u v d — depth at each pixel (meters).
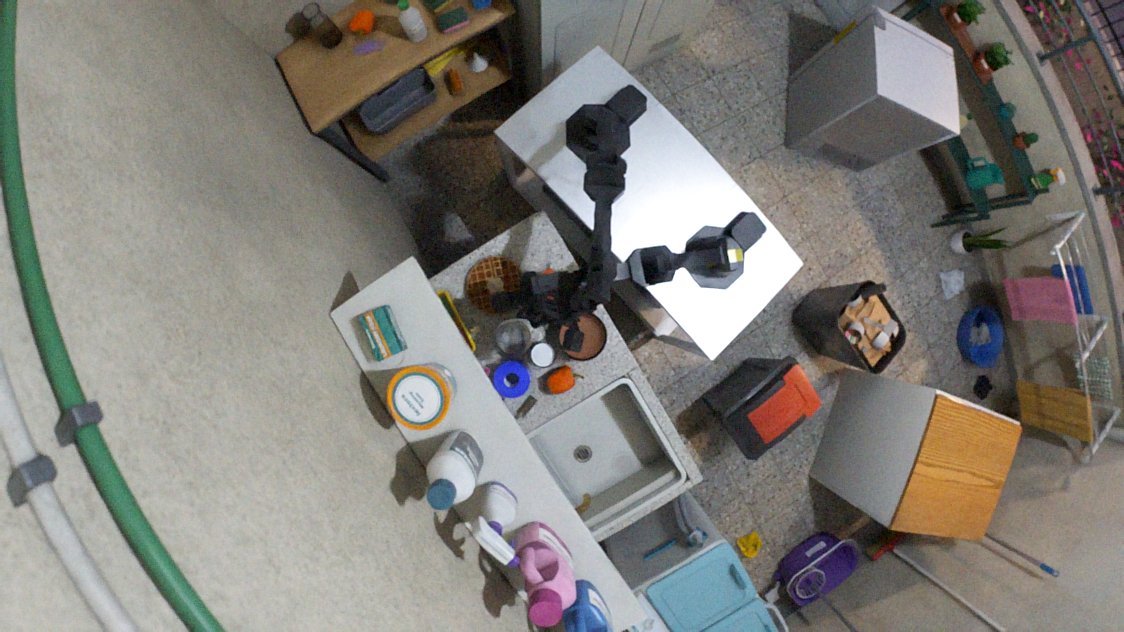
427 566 0.726
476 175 2.278
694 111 2.285
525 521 0.970
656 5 1.591
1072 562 1.290
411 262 0.924
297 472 0.562
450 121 2.252
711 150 2.303
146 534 0.259
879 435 1.952
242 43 1.141
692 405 2.395
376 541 0.639
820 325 2.071
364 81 1.411
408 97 1.927
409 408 0.821
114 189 0.424
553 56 1.636
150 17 0.617
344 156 1.783
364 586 0.545
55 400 0.254
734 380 2.283
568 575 0.844
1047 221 1.689
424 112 1.938
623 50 1.902
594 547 0.979
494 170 2.279
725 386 2.302
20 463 0.176
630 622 0.998
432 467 0.763
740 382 2.200
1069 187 1.444
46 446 0.227
